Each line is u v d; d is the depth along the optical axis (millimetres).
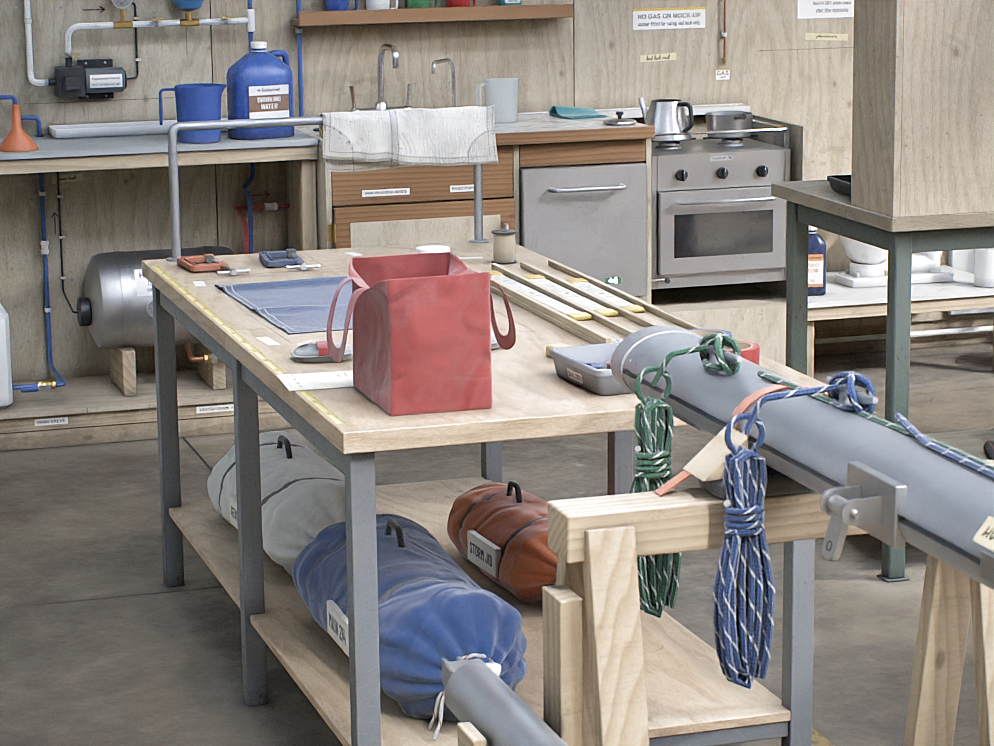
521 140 7762
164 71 7953
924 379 8451
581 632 3543
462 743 3577
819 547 6430
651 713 4609
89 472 7301
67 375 8041
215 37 7982
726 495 3502
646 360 3979
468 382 4353
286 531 5428
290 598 5349
